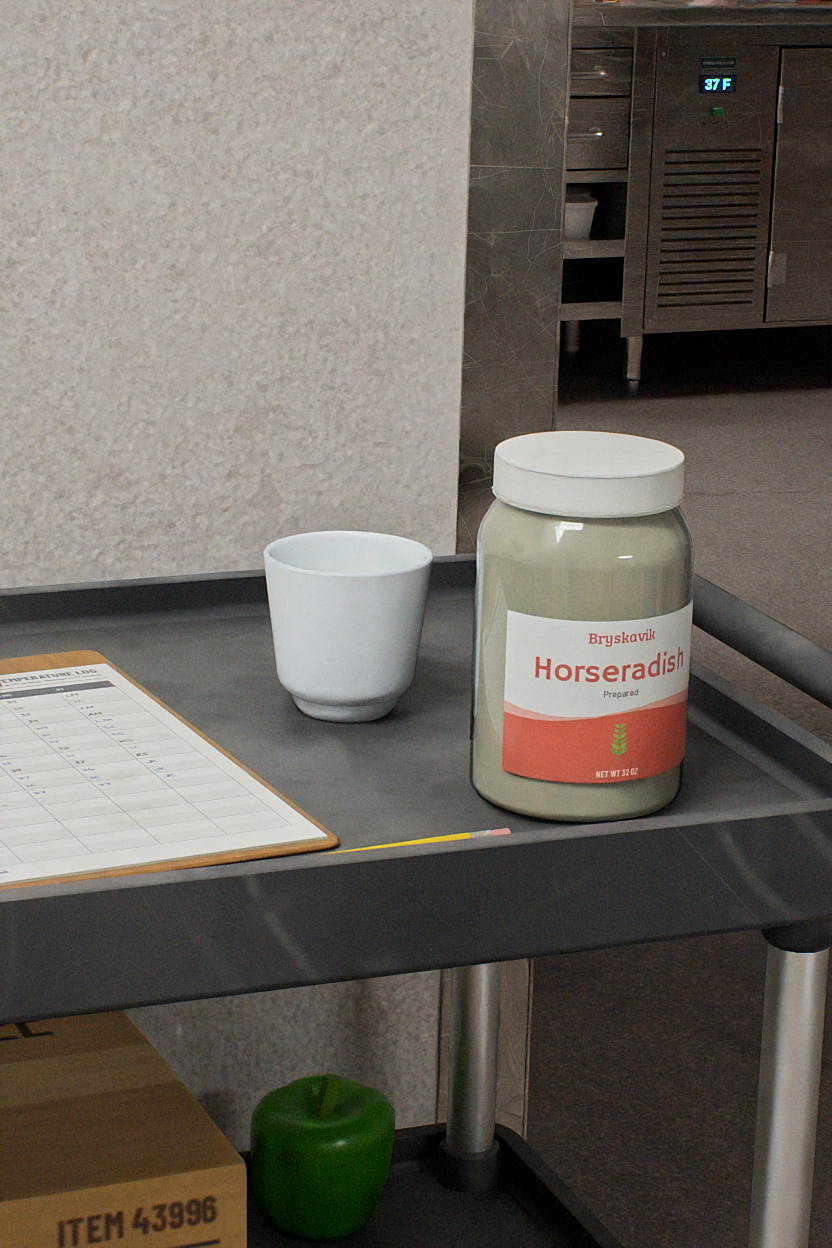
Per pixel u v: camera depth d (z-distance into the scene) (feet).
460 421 5.918
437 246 5.810
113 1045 5.077
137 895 4.063
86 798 4.550
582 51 21.014
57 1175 4.620
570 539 4.415
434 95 5.724
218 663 5.277
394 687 4.950
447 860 4.222
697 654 15.902
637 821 4.351
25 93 5.439
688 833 4.355
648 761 4.520
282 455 5.811
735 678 15.511
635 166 21.383
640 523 4.437
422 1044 6.284
